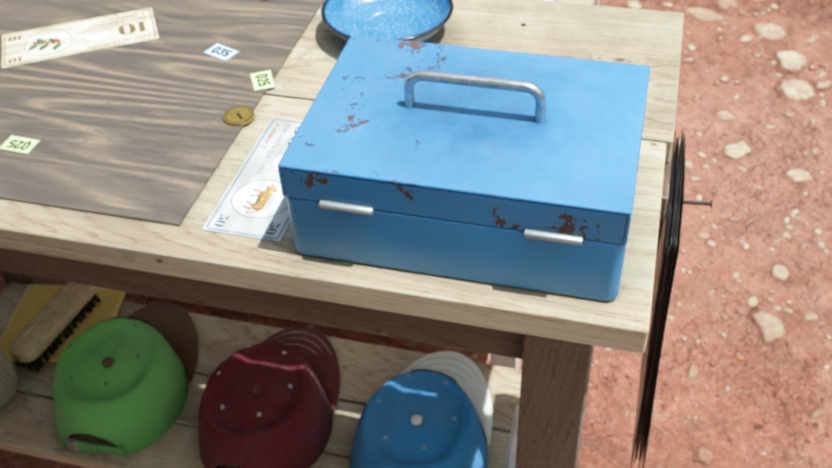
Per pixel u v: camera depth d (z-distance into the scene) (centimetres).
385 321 79.4
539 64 74.2
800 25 244.1
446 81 67.9
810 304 172.8
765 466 148.1
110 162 81.0
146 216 75.6
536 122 68.5
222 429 113.3
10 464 153.0
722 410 156.1
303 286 71.2
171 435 122.6
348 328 81.3
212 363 131.2
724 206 193.5
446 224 65.7
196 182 78.6
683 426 154.0
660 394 158.9
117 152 82.0
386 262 70.0
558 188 63.0
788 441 151.3
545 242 64.6
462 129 68.2
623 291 68.1
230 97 87.6
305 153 66.7
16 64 93.1
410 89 69.3
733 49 236.8
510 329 68.6
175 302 178.6
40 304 140.6
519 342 76.9
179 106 86.8
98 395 118.9
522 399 79.3
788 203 193.3
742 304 173.3
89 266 84.5
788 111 216.5
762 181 198.8
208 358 131.9
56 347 133.5
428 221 66.0
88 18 99.5
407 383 117.2
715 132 211.9
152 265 74.0
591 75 72.8
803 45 237.2
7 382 125.3
